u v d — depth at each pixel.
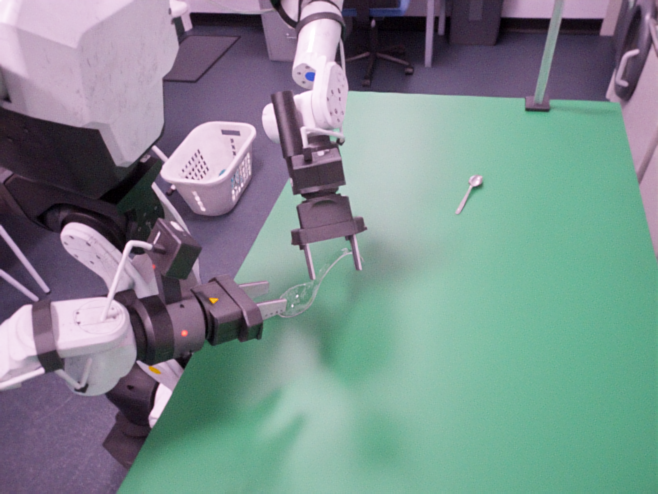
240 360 0.849
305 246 0.788
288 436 0.744
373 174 1.189
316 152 0.684
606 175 1.097
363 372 0.808
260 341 0.873
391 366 0.810
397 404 0.762
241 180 2.563
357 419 0.752
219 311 0.659
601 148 1.168
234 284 0.715
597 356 0.786
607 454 0.680
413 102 1.412
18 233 2.455
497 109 1.339
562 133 1.228
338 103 0.760
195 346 0.641
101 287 2.126
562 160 1.151
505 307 0.871
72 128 0.596
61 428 1.670
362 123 1.360
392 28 3.777
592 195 1.055
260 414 0.774
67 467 1.571
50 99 0.538
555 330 0.828
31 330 0.523
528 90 2.931
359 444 0.724
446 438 0.717
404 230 1.038
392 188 1.143
